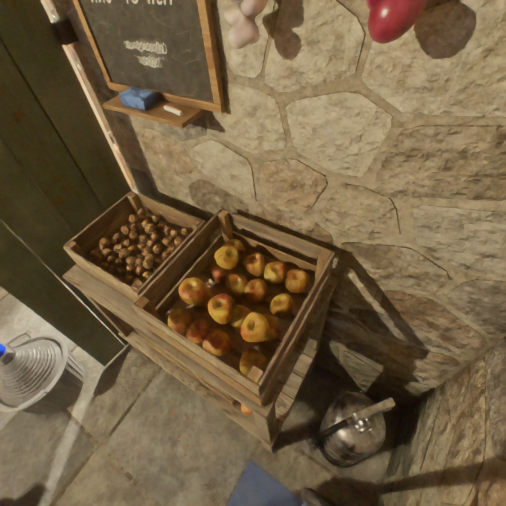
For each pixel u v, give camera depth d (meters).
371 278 0.811
